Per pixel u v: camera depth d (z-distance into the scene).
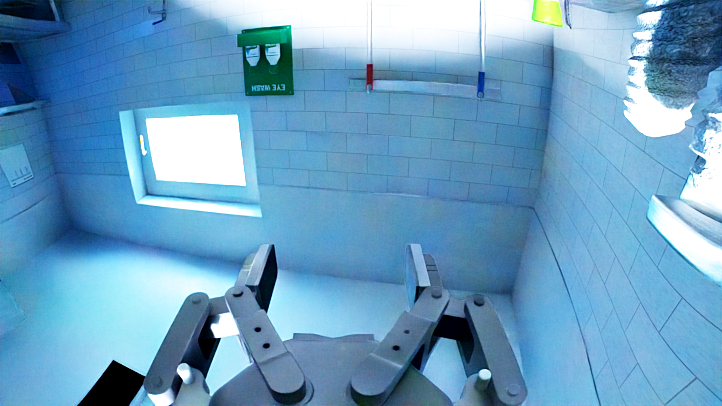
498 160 1.612
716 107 0.132
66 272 2.032
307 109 1.701
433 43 1.440
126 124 2.028
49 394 1.182
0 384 1.218
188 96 1.793
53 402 1.152
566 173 1.234
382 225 1.902
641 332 0.580
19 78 1.888
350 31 1.490
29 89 1.964
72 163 2.252
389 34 1.462
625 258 0.720
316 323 1.789
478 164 1.644
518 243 1.778
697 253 0.253
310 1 1.455
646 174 0.632
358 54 1.533
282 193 1.943
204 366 0.138
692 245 0.259
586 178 1.035
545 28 1.271
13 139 1.905
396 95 1.584
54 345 1.433
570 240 1.150
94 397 1.170
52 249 2.282
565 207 1.230
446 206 1.776
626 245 0.722
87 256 2.234
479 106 1.521
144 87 1.819
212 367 1.504
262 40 1.491
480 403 0.109
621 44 0.697
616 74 0.752
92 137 2.080
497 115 1.519
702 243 0.248
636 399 0.547
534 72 1.384
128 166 2.113
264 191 1.962
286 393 0.101
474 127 1.570
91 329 1.597
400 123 1.640
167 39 1.656
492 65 1.422
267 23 1.538
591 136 0.986
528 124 1.499
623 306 0.688
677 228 0.281
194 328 0.133
